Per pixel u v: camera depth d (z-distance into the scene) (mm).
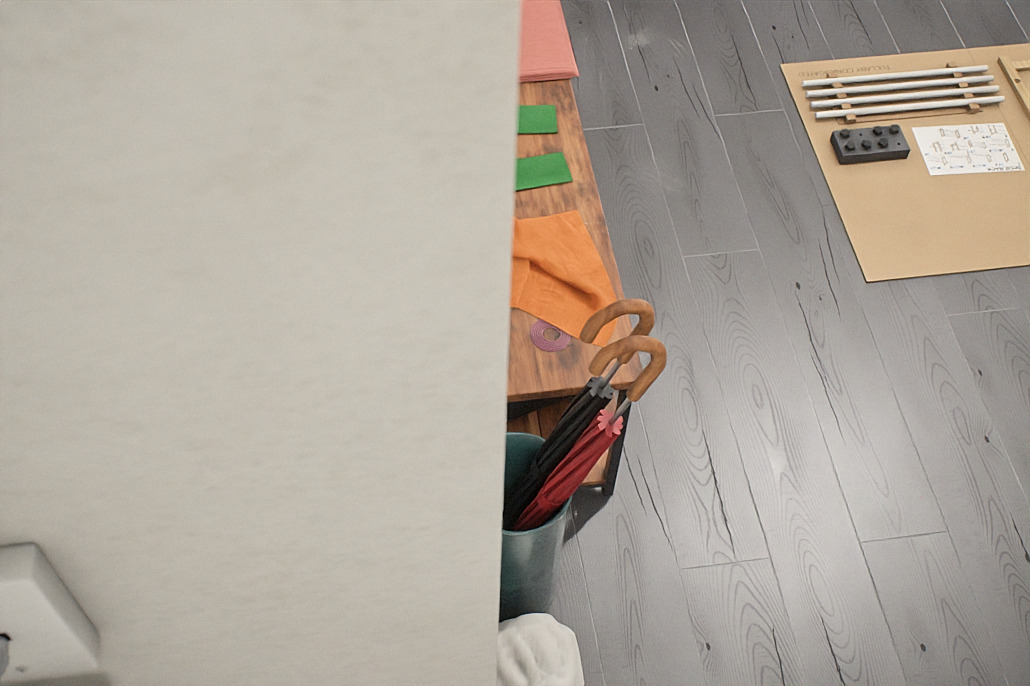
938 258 2861
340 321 437
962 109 3152
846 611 2345
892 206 2954
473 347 463
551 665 2079
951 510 2479
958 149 3072
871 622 2333
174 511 536
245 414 479
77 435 473
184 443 490
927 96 3155
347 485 539
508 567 2085
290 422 489
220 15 317
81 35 316
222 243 392
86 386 447
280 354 448
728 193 2973
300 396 474
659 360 1683
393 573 625
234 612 636
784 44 3297
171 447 491
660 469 2518
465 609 680
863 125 3114
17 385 440
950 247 2882
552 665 2079
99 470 498
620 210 2932
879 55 3281
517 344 2133
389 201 387
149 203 372
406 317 441
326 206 385
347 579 623
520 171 2364
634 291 2789
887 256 2861
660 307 2764
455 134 366
